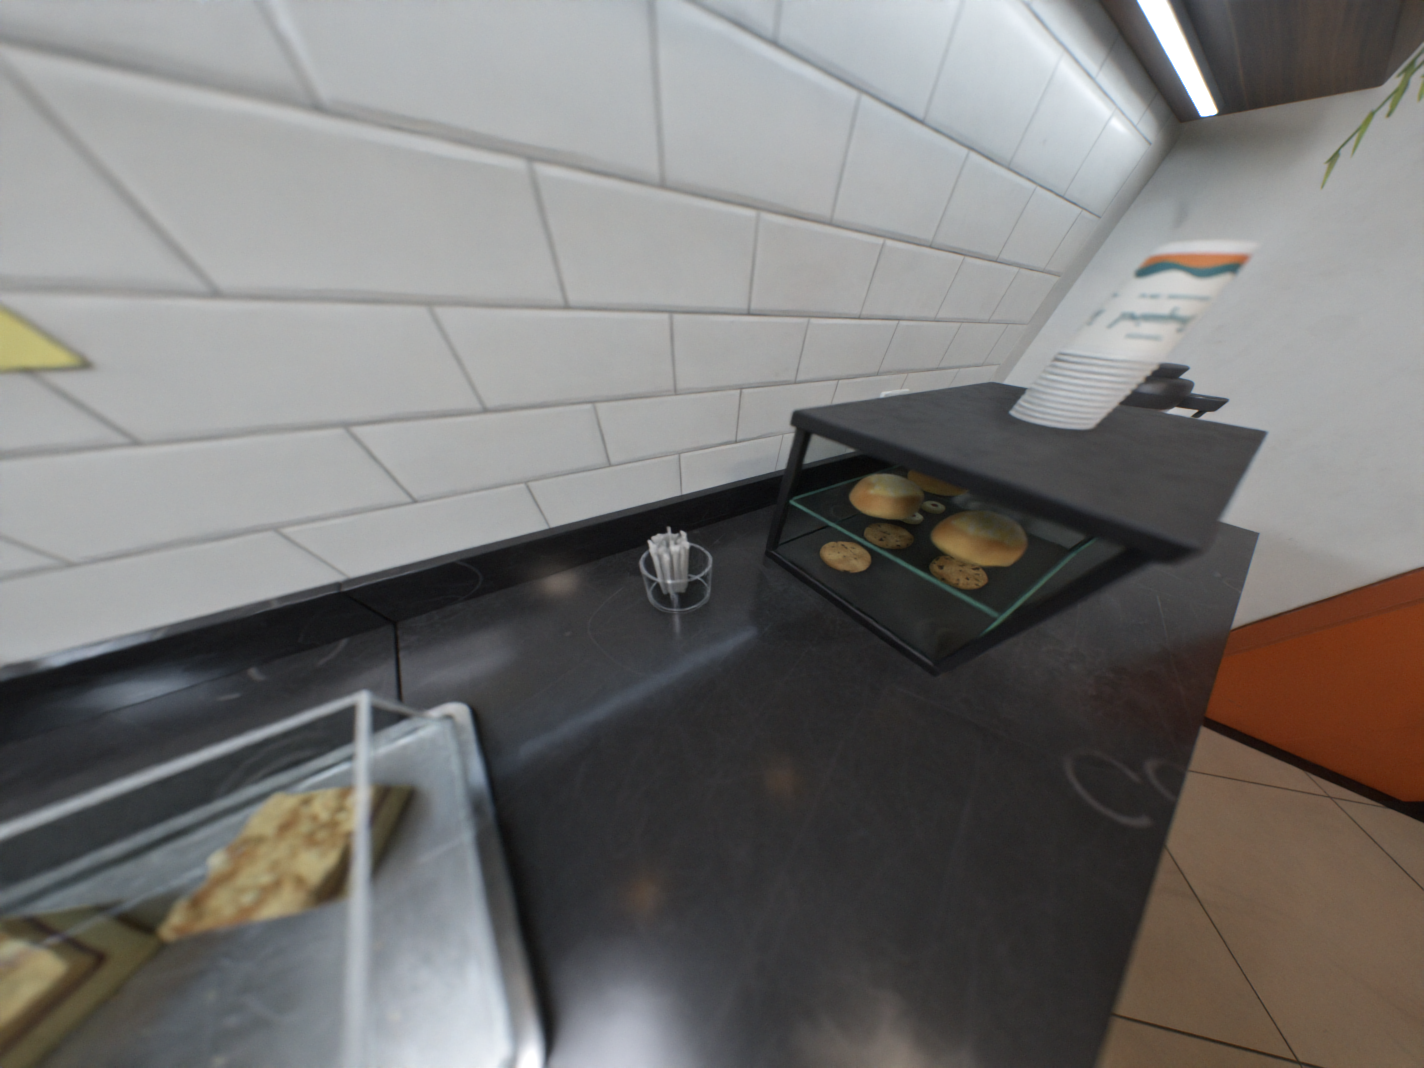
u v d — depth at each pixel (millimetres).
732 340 399
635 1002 198
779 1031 192
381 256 222
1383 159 501
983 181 430
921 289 505
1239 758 1083
